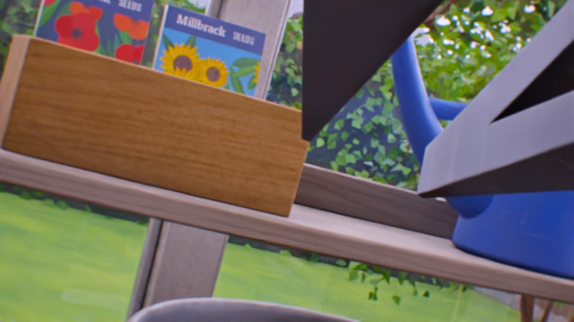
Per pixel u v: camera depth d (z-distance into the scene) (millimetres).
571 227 770
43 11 681
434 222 874
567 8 147
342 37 125
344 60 130
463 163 154
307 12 122
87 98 607
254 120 654
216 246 877
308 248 657
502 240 766
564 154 133
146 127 625
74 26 691
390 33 120
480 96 160
